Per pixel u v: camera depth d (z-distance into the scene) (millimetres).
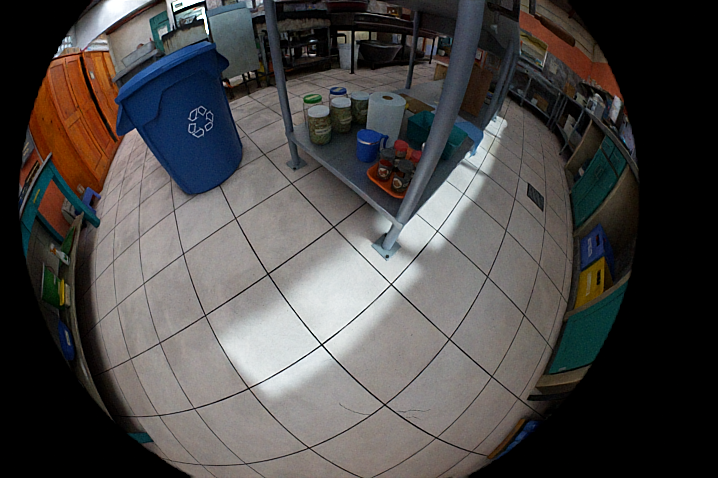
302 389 407
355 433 279
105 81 1123
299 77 2100
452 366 401
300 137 827
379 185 596
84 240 676
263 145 1174
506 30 309
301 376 438
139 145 1496
